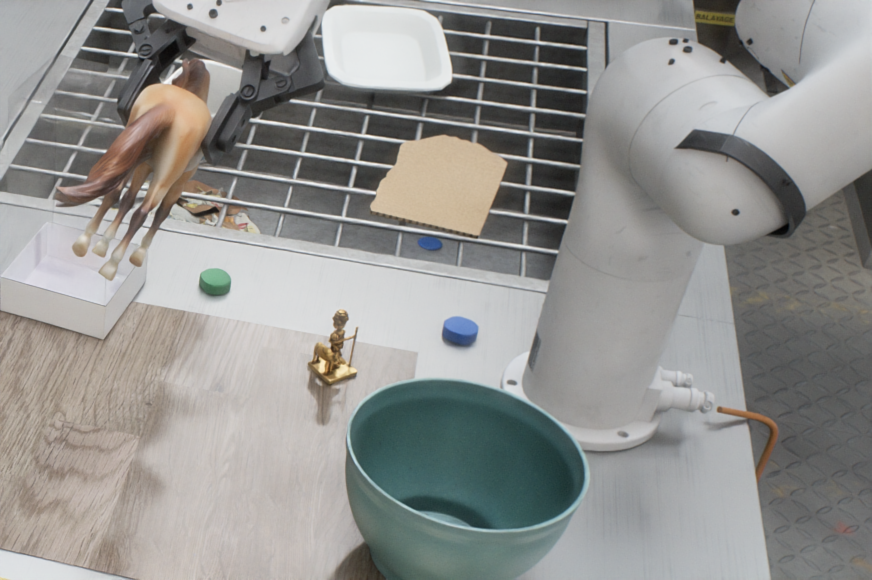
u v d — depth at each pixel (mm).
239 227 1909
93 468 1143
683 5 1817
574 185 1921
